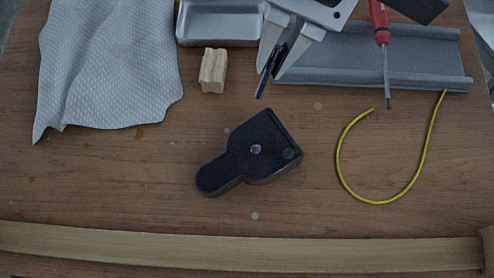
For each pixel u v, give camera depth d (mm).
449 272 435
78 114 494
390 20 581
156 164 490
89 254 434
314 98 526
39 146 500
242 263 432
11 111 522
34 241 438
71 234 443
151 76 529
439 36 556
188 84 535
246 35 565
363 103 523
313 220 462
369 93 530
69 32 556
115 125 509
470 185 477
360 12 586
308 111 519
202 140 503
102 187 478
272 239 442
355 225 460
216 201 472
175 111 519
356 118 510
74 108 491
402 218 462
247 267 430
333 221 462
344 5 310
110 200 472
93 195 474
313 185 479
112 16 548
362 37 562
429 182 480
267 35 334
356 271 427
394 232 456
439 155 494
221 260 433
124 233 444
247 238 443
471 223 458
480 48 741
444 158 492
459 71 541
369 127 510
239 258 434
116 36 541
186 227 459
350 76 517
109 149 498
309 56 548
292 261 432
